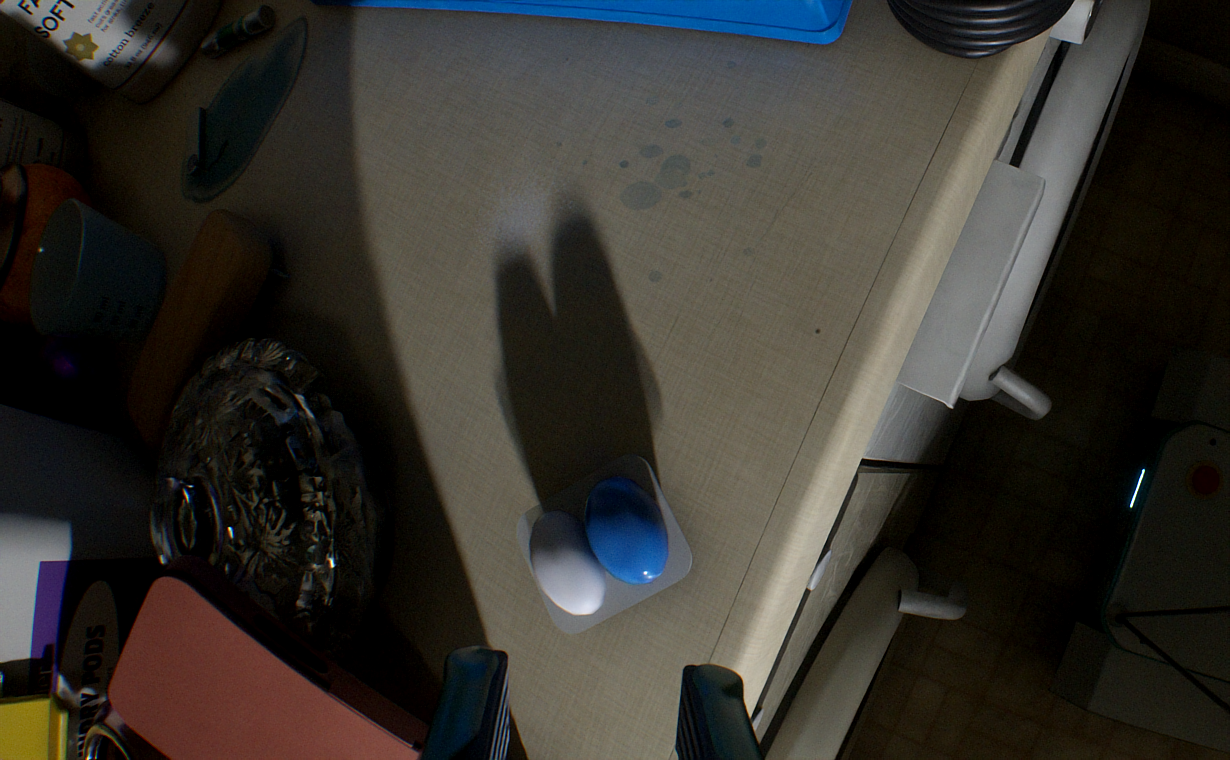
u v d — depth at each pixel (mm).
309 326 245
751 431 233
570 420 235
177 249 257
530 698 212
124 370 243
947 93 259
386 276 249
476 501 228
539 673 214
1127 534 905
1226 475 897
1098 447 1126
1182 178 1224
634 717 211
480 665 124
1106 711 890
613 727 210
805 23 251
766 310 242
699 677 146
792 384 236
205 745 139
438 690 212
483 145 261
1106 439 1128
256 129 269
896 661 1056
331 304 247
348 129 266
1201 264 1189
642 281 246
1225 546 876
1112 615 844
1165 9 1085
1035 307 886
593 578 208
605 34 270
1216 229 1202
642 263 247
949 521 1105
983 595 1078
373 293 248
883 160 253
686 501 228
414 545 225
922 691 1045
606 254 248
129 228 262
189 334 209
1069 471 1119
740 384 237
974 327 389
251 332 241
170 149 272
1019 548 1093
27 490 139
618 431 234
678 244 248
